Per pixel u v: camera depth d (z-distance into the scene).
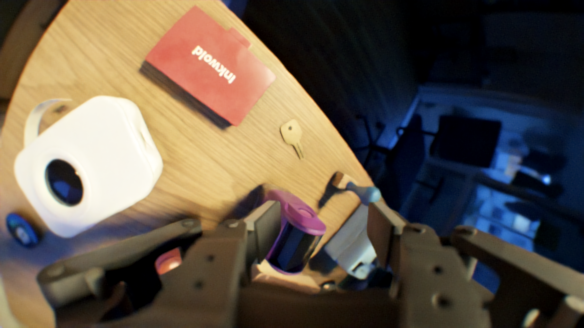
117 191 0.087
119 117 0.078
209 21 0.101
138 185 0.095
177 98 0.123
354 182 0.240
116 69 0.089
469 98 1.195
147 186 0.099
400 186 0.967
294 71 0.922
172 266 0.150
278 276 0.204
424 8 1.157
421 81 1.598
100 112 0.070
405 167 0.924
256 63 0.131
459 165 2.384
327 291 0.319
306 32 0.875
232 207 0.178
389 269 0.057
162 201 0.139
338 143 0.226
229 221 0.061
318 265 0.298
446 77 1.420
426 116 1.979
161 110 0.119
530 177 0.989
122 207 0.091
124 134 0.083
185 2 0.097
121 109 0.078
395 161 0.838
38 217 0.063
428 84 1.574
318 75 1.003
